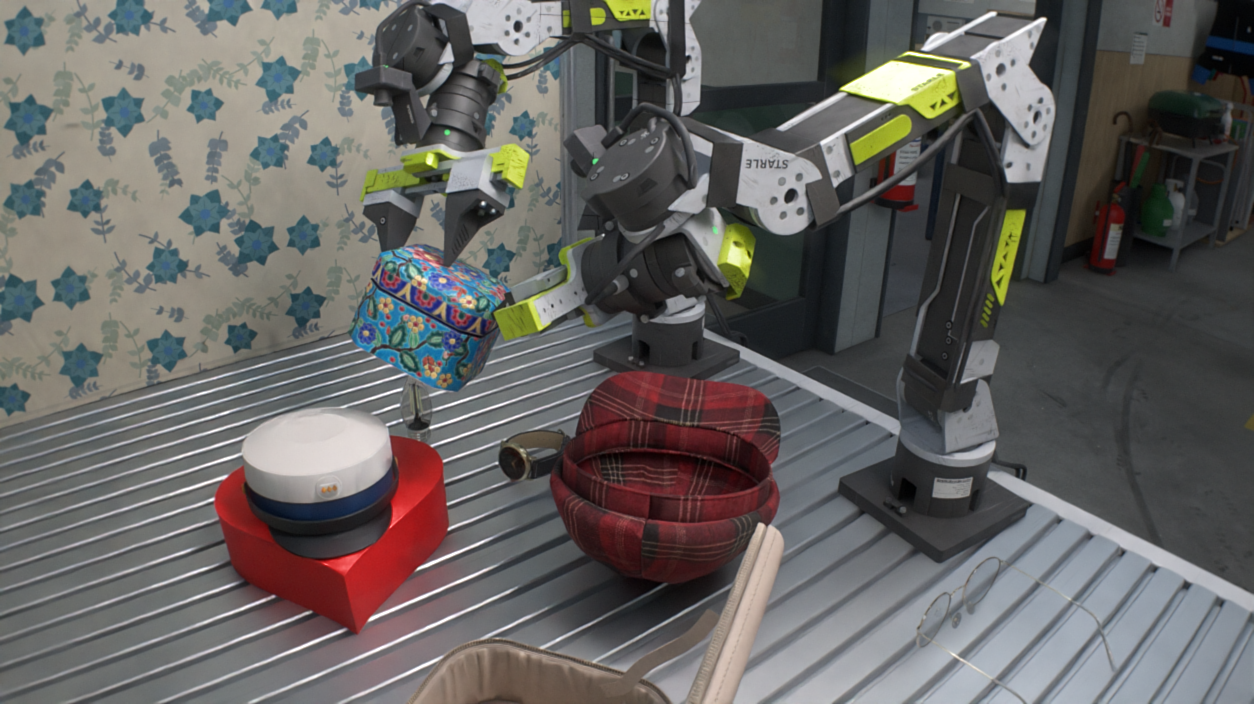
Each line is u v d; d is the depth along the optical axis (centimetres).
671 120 52.3
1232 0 450.3
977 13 752.5
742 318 299.6
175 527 75.3
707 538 59.8
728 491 78.6
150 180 93.9
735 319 298.3
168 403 98.2
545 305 56.2
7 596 63.7
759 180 53.6
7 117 80.2
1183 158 498.5
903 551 74.3
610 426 77.8
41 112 82.7
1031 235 406.2
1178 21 455.4
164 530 74.7
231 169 100.1
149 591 67.1
